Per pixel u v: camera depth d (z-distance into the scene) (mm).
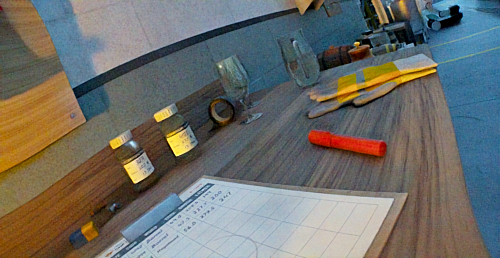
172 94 815
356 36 2535
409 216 168
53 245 429
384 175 230
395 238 158
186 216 324
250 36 1154
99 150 617
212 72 954
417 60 427
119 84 684
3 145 425
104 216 467
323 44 1765
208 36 964
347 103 439
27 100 468
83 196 538
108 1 667
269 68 1220
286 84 855
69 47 573
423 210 164
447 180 174
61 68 536
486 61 2222
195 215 317
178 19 867
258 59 1169
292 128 465
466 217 137
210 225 282
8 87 443
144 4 767
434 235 139
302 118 489
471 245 122
